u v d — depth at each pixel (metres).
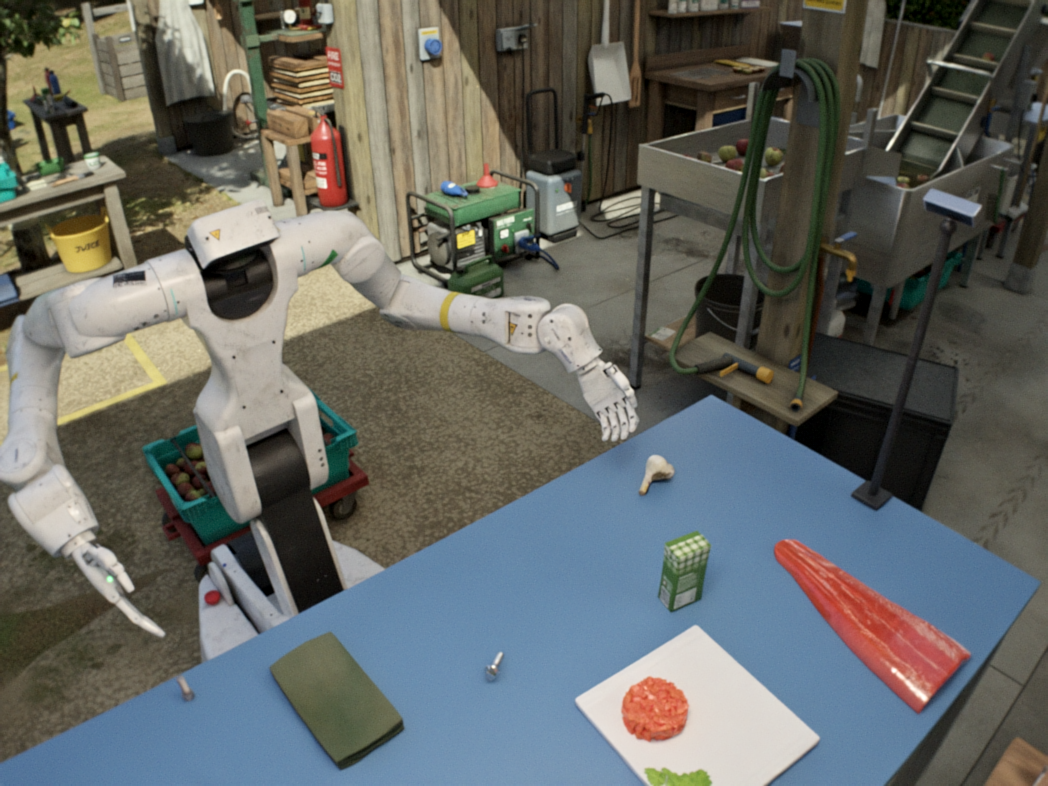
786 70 1.755
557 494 1.471
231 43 6.670
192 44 6.364
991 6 3.934
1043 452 2.861
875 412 2.451
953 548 1.319
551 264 4.398
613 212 5.122
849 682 1.093
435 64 3.996
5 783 0.939
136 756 0.993
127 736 1.020
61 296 1.062
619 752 1.003
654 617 1.214
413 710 1.073
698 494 1.465
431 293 1.546
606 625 1.202
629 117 5.138
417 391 3.290
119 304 1.071
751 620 1.202
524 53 4.344
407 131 4.068
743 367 2.238
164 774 0.973
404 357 3.536
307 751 1.013
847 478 1.495
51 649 2.113
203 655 1.727
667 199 2.847
